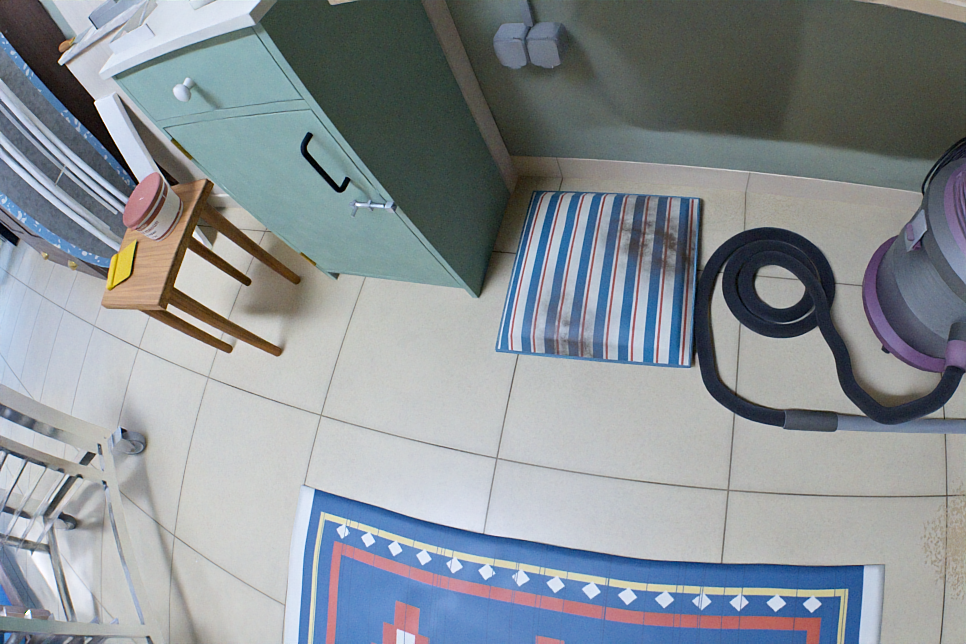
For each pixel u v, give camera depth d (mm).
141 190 626
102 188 865
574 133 1068
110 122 754
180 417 916
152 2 429
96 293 1095
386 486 879
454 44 804
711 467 905
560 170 1197
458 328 1042
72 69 580
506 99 981
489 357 1011
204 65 423
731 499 876
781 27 752
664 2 735
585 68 887
